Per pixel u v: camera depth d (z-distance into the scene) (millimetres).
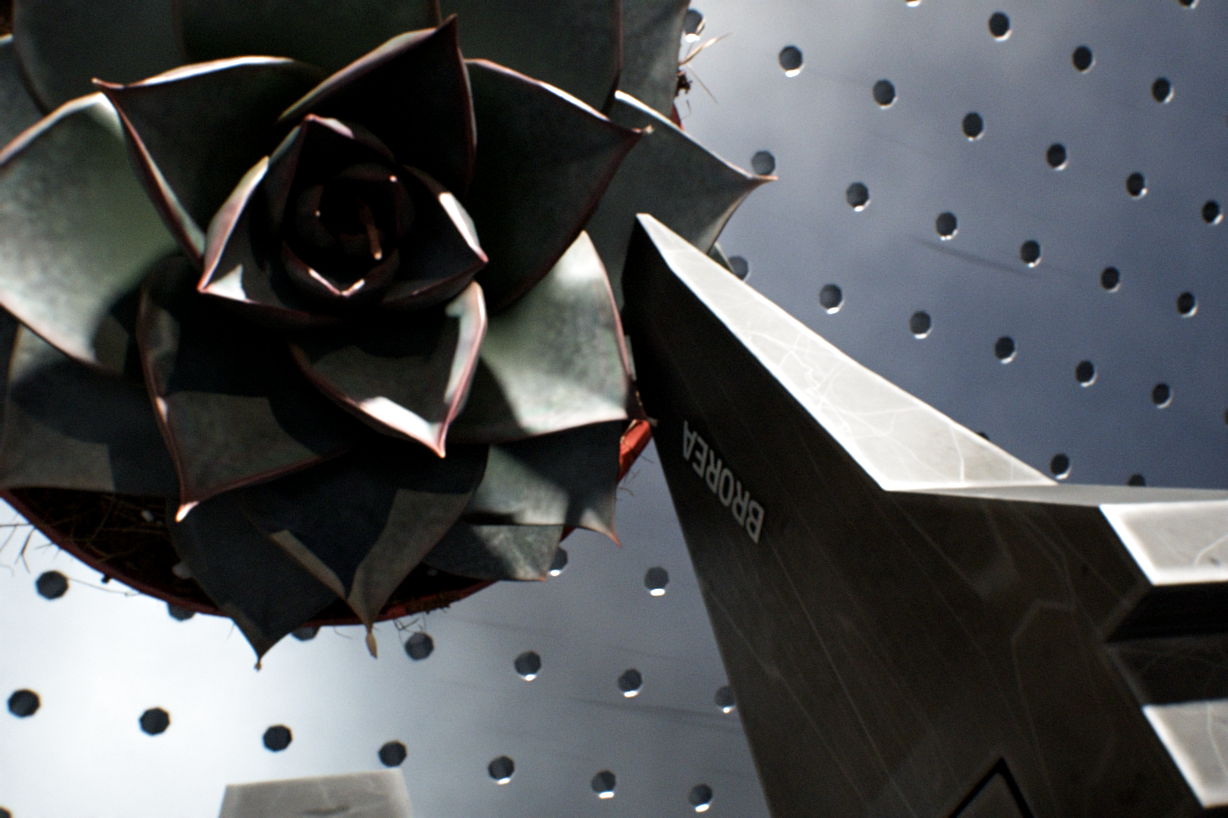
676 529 248
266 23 113
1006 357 269
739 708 113
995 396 267
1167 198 275
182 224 103
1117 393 277
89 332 112
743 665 111
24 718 214
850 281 253
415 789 237
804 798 102
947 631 79
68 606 214
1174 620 64
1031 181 264
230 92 106
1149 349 278
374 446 128
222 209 104
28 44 112
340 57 118
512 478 138
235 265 106
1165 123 272
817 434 93
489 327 126
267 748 228
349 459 127
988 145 259
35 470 118
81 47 115
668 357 119
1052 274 268
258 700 226
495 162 119
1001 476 89
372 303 111
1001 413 268
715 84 239
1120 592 63
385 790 59
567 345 124
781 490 99
